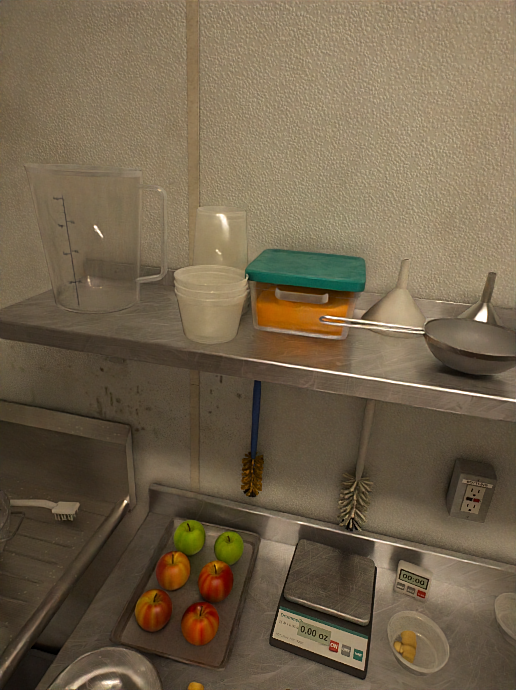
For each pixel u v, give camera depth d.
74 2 0.817
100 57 0.841
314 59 0.759
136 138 0.880
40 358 1.144
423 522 1.046
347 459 1.033
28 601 0.956
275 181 0.846
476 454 0.951
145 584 1.008
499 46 0.694
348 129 0.784
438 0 0.692
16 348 1.151
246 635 0.919
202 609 0.898
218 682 0.837
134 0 0.792
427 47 0.716
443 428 0.947
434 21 0.702
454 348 0.595
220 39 0.782
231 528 1.140
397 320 0.762
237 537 1.062
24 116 0.919
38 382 1.176
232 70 0.795
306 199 0.844
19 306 0.804
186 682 0.835
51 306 0.813
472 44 0.701
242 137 0.831
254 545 1.120
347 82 0.759
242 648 0.895
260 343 0.706
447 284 0.839
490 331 0.691
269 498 1.131
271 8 0.747
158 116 0.854
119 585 1.007
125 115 0.869
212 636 0.879
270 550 1.114
